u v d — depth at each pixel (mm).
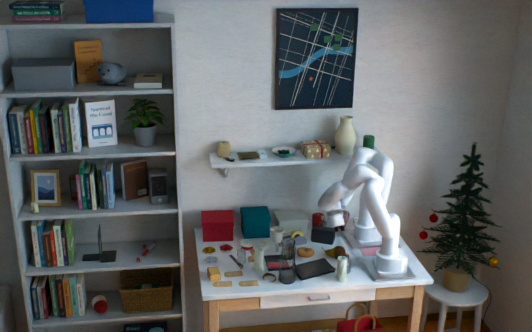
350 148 3413
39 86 2931
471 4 3368
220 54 3266
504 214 3675
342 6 3271
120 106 3250
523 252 3493
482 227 3495
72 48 3115
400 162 3636
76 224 3442
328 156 3397
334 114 3473
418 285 3115
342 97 3429
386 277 3068
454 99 3547
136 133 3125
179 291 3618
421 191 3723
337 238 3466
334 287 3012
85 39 3109
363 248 3364
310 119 3463
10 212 3399
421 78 3474
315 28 3275
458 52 3452
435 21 3372
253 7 3207
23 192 3249
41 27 2791
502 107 3608
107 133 3135
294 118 3448
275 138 3472
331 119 3481
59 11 2859
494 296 3831
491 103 3589
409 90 3488
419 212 3771
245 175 3523
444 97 3534
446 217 3461
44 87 2936
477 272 3986
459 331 3813
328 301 3078
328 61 3347
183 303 3388
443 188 3737
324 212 3677
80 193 3145
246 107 3386
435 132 3601
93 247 3453
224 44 3251
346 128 3381
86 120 3086
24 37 3064
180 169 3455
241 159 3360
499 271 3759
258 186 3558
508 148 3600
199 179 3492
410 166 3654
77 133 3030
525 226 3462
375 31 3343
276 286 3008
